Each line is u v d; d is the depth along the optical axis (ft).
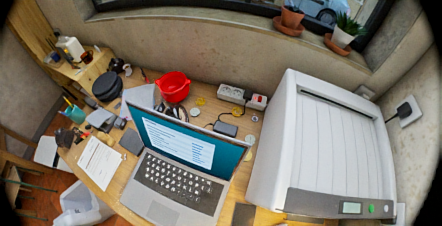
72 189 2.011
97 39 2.052
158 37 1.652
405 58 0.599
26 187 2.259
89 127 1.613
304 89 1.109
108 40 2.006
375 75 0.932
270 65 1.474
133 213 1.116
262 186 0.881
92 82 1.994
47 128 3.962
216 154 1.024
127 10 1.675
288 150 0.781
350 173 0.738
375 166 0.730
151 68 2.305
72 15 1.623
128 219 1.070
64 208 1.704
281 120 0.988
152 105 1.817
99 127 1.599
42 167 2.544
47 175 2.860
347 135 0.916
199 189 1.272
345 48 1.079
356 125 0.965
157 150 1.383
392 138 0.778
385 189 0.581
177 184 1.288
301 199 0.613
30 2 1.174
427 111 0.408
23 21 1.222
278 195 0.638
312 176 0.764
